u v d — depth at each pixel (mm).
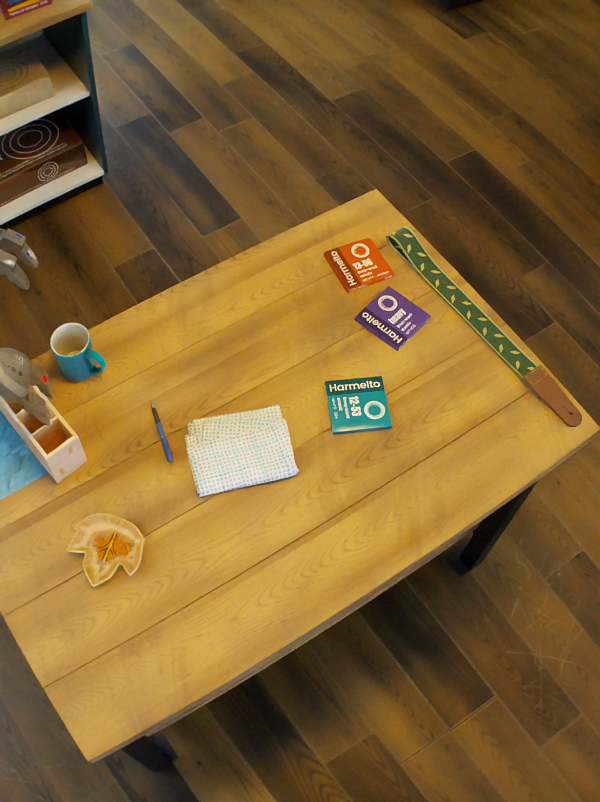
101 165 2874
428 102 3317
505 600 2264
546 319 2770
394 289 1787
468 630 2216
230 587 1438
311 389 1651
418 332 1733
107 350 1674
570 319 2776
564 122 3318
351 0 3704
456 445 1603
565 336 2738
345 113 3249
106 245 2842
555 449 1608
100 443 1567
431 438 1608
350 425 1601
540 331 2743
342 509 1524
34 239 2846
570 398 1670
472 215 2995
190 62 3390
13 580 1415
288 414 1620
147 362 1664
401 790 1978
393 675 2144
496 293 2814
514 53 3557
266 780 1979
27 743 1977
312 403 1635
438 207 3005
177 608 1412
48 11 2209
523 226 2983
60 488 1514
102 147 2789
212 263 2818
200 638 1387
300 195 2999
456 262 2874
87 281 2758
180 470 1548
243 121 3197
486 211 3010
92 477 1530
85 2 2232
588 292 2843
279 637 1396
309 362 1682
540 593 2277
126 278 2771
